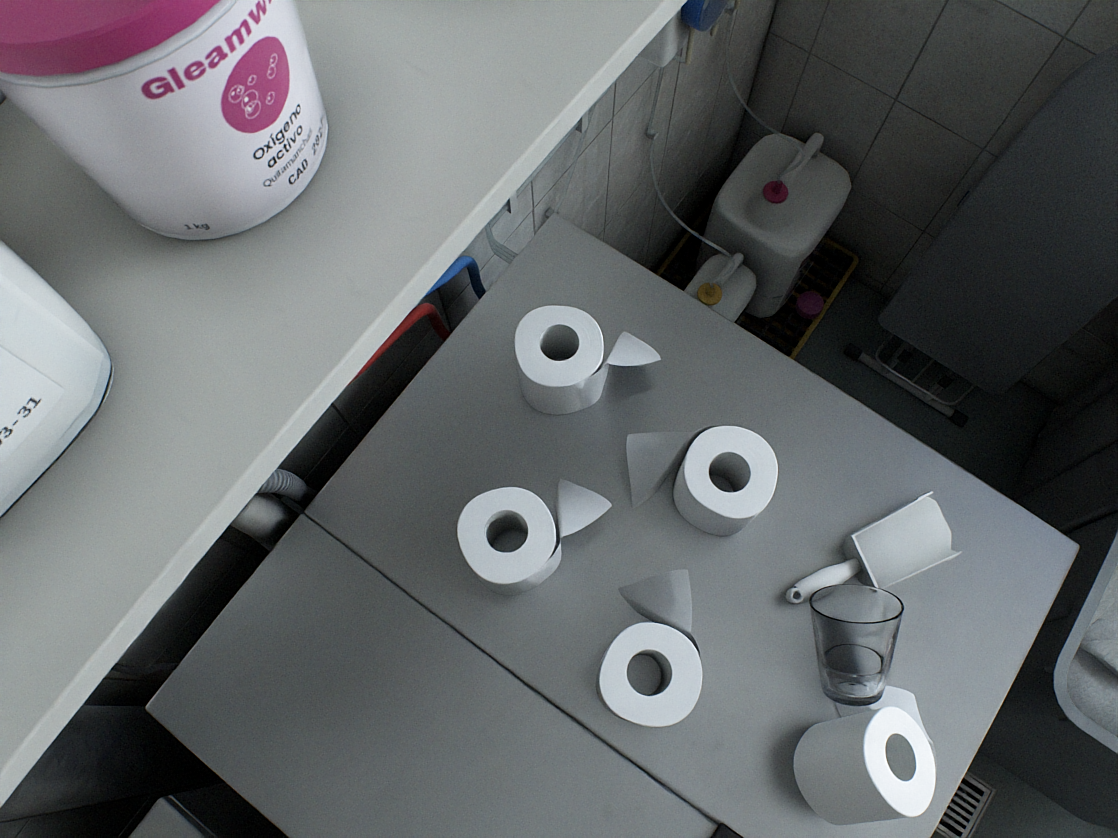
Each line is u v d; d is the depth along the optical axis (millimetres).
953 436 1969
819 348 2047
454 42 411
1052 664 1050
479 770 750
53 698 306
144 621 330
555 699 771
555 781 746
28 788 621
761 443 767
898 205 1799
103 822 1063
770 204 1623
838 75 1609
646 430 859
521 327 807
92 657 311
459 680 777
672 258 2008
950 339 1717
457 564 813
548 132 394
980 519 825
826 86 1651
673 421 862
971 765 1720
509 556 733
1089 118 1194
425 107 397
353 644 788
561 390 797
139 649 885
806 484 839
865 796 644
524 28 414
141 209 344
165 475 336
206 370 351
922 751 678
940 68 1445
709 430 771
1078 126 1215
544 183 1114
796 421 861
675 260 2053
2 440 300
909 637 787
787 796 740
